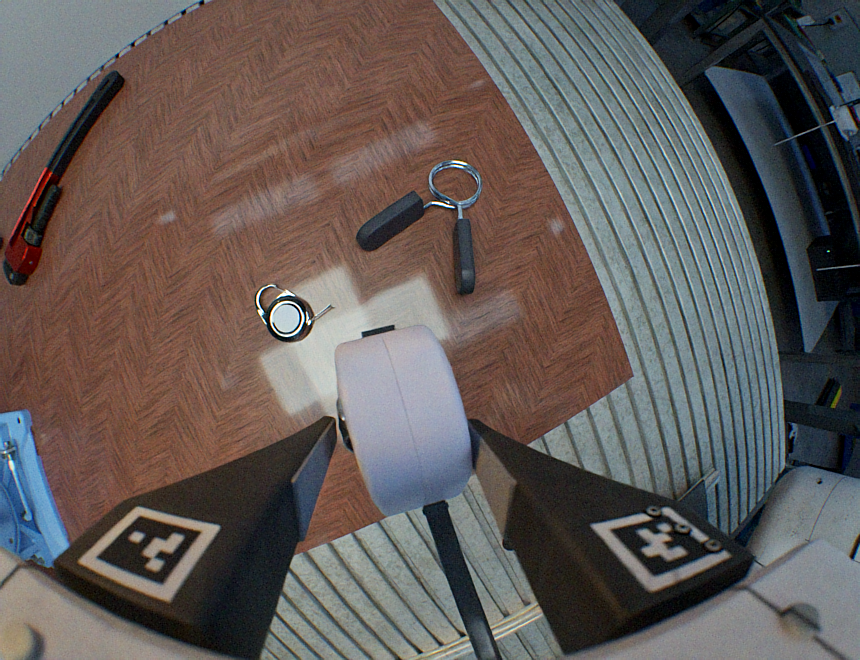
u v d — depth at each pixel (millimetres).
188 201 316
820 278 1283
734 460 461
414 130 354
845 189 715
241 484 59
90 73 252
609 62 397
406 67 349
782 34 582
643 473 421
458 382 372
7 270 230
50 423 281
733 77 1215
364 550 369
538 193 380
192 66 299
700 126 431
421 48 350
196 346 325
